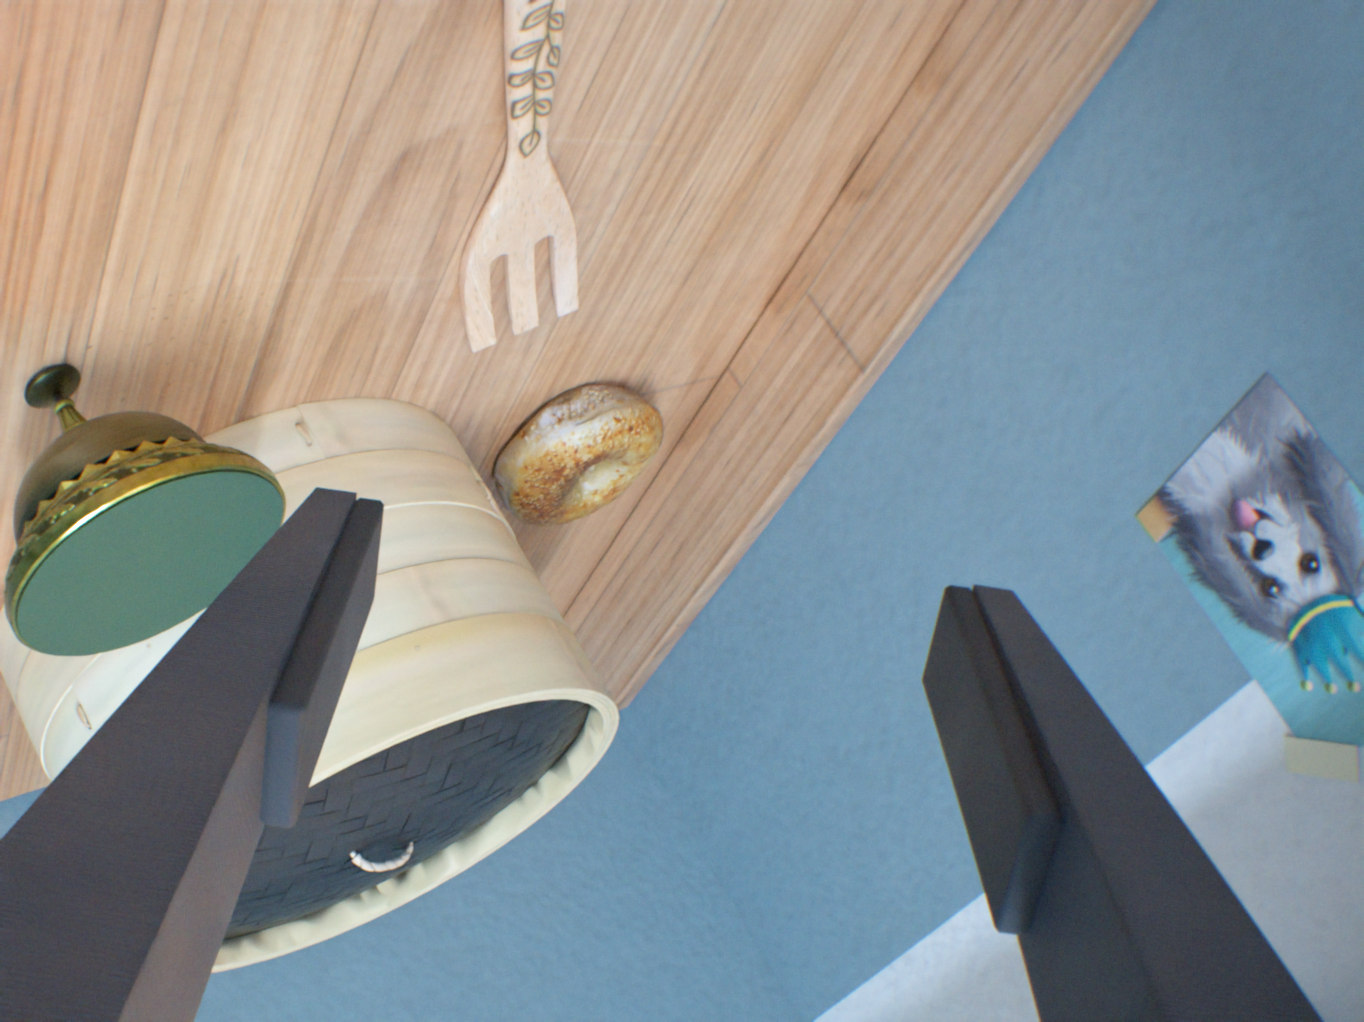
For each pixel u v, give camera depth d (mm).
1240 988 77
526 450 886
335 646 106
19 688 814
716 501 987
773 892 1071
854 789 980
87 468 615
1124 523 767
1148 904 83
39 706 795
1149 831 90
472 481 825
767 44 701
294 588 107
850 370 866
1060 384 776
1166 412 730
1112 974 82
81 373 683
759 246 849
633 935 1080
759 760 1048
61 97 548
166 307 673
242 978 996
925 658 903
